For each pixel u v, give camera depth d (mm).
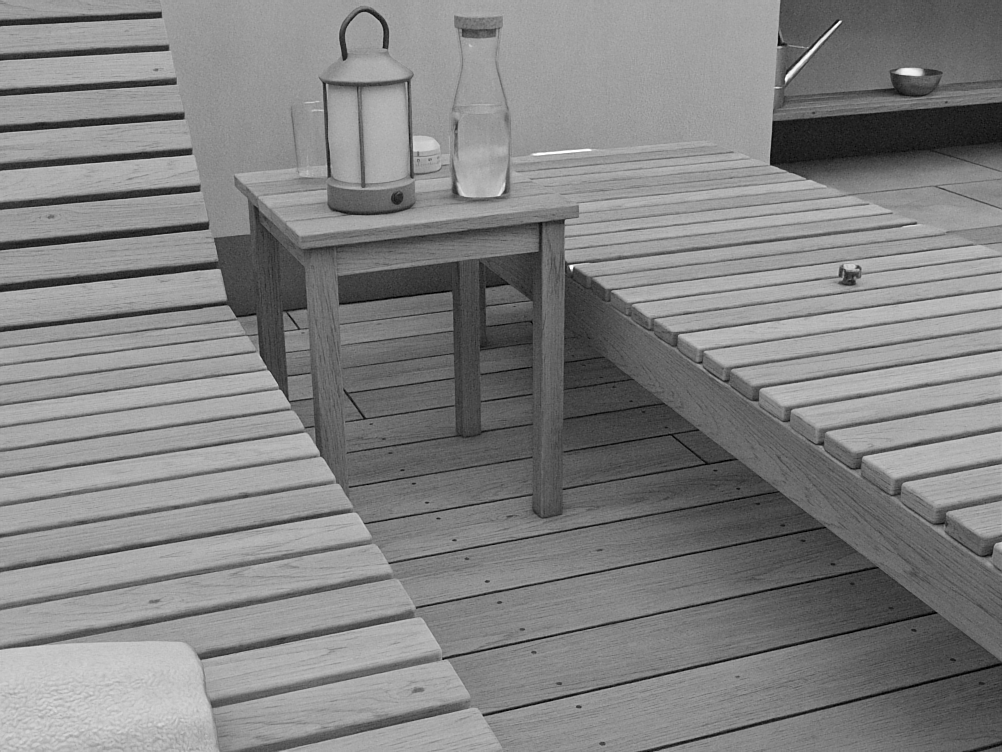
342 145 1736
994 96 3954
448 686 994
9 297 1774
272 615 1088
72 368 1615
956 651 1632
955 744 1463
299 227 1703
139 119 1974
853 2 4066
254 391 1551
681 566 1832
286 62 2698
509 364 2556
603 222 2219
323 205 1807
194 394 1534
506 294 2957
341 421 1790
